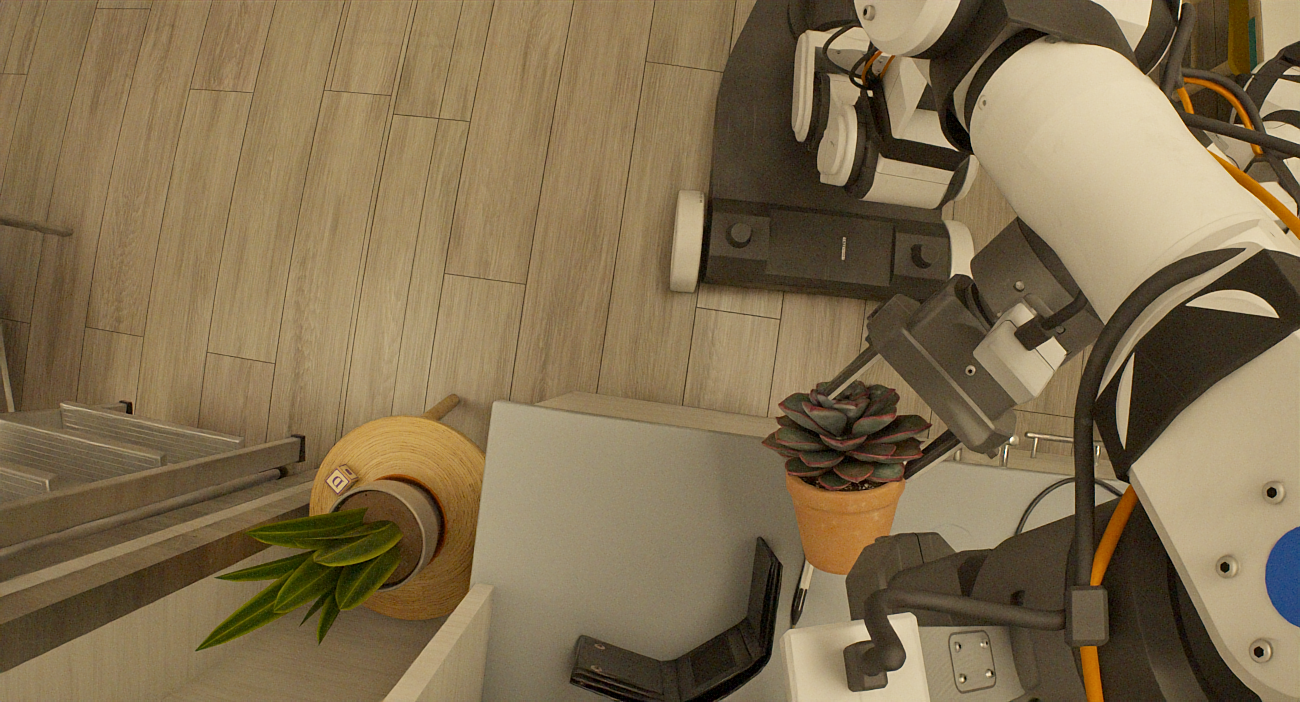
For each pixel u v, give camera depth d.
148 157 1.620
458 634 0.557
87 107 1.624
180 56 1.628
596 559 0.699
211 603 0.902
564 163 1.618
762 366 1.604
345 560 0.757
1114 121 0.228
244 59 1.627
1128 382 0.185
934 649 0.194
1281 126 0.430
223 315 1.607
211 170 1.618
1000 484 0.701
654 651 0.696
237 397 1.601
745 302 1.609
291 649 1.022
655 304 1.609
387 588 0.990
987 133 0.274
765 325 1.607
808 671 0.188
